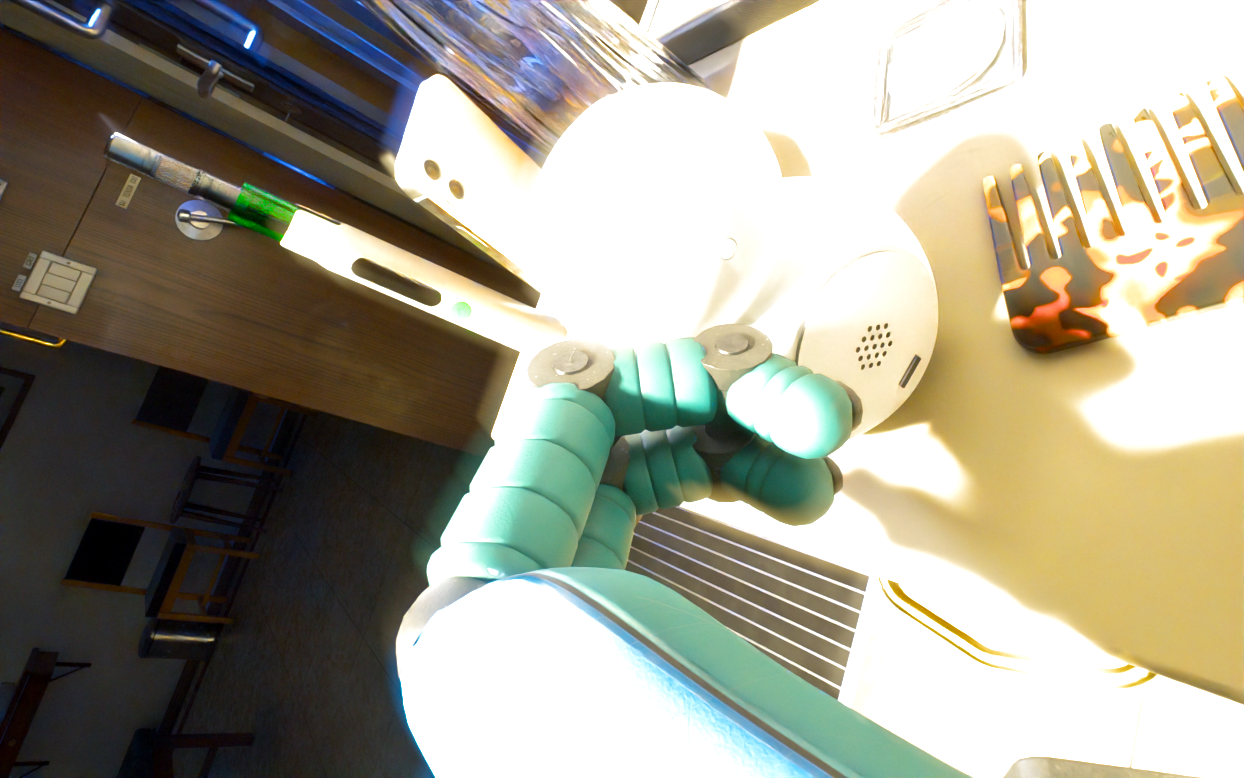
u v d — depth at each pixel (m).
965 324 0.189
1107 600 0.142
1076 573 0.148
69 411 3.617
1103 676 0.192
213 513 4.093
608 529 0.109
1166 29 0.175
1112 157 0.170
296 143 1.274
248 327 1.370
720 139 0.127
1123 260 0.159
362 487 2.886
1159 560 0.138
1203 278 0.146
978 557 0.165
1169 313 0.148
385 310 1.550
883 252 0.151
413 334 1.597
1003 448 0.169
